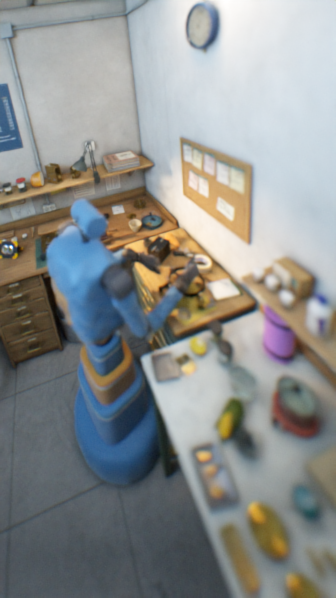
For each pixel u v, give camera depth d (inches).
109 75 87.34
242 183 48.67
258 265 50.21
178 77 62.58
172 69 64.39
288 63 35.49
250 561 26.69
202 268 60.93
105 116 90.85
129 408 55.87
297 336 44.74
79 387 68.21
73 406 69.56
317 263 37.99
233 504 30.09
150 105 81.50
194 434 36.43
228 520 29.42
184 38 56.83
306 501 29.15
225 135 51.03
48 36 79.57
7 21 75.85
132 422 57.48
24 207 92.53
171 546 47.48
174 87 65.36
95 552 48.15
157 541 48.20
